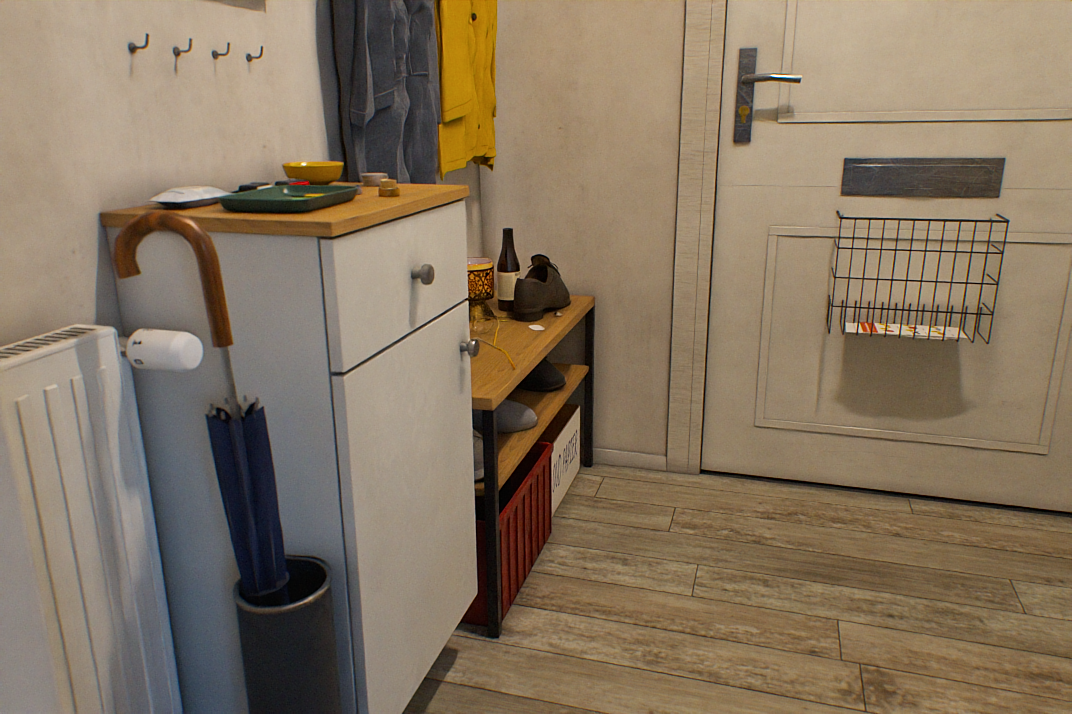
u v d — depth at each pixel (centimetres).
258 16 128.6
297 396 101.9
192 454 109.2
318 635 100.7
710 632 163.6
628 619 167.8
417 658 128.2
